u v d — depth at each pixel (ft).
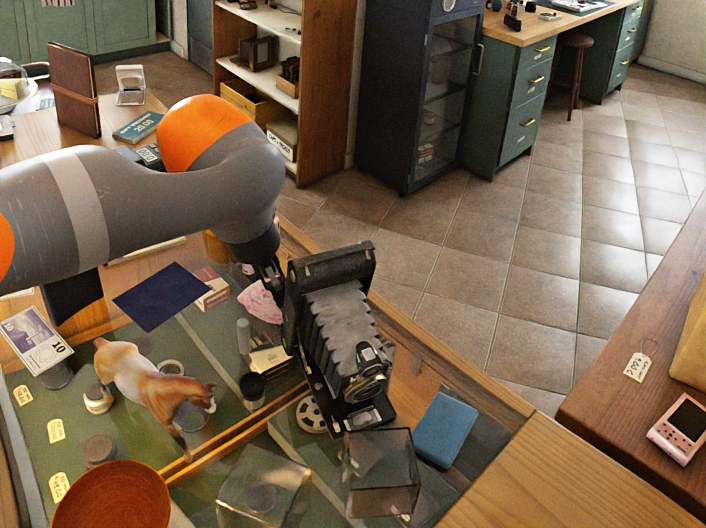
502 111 8.681
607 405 2.154
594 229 7.857
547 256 7.224
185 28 13.051
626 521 1.583
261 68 9.517
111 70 12.192
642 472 1.862
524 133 9.373
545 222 8.011
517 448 1.898
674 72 14.876
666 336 2.562
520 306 6.265
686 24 14.481
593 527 1.566
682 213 8.274
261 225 2.196
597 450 1.874
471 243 7.456
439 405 2.070
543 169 9.563
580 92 12.850
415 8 7.576
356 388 1.862
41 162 1.587
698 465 1.826
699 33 14.242
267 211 2.213
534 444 1.914
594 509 1.629
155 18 13.134
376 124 8.560
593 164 9.807
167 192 1.724
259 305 2.506
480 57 8.551
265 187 1.981
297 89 8.513
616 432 2.008
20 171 1.510
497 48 8.575
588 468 1.794
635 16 12.499
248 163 1.929
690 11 14.349
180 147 1.973
